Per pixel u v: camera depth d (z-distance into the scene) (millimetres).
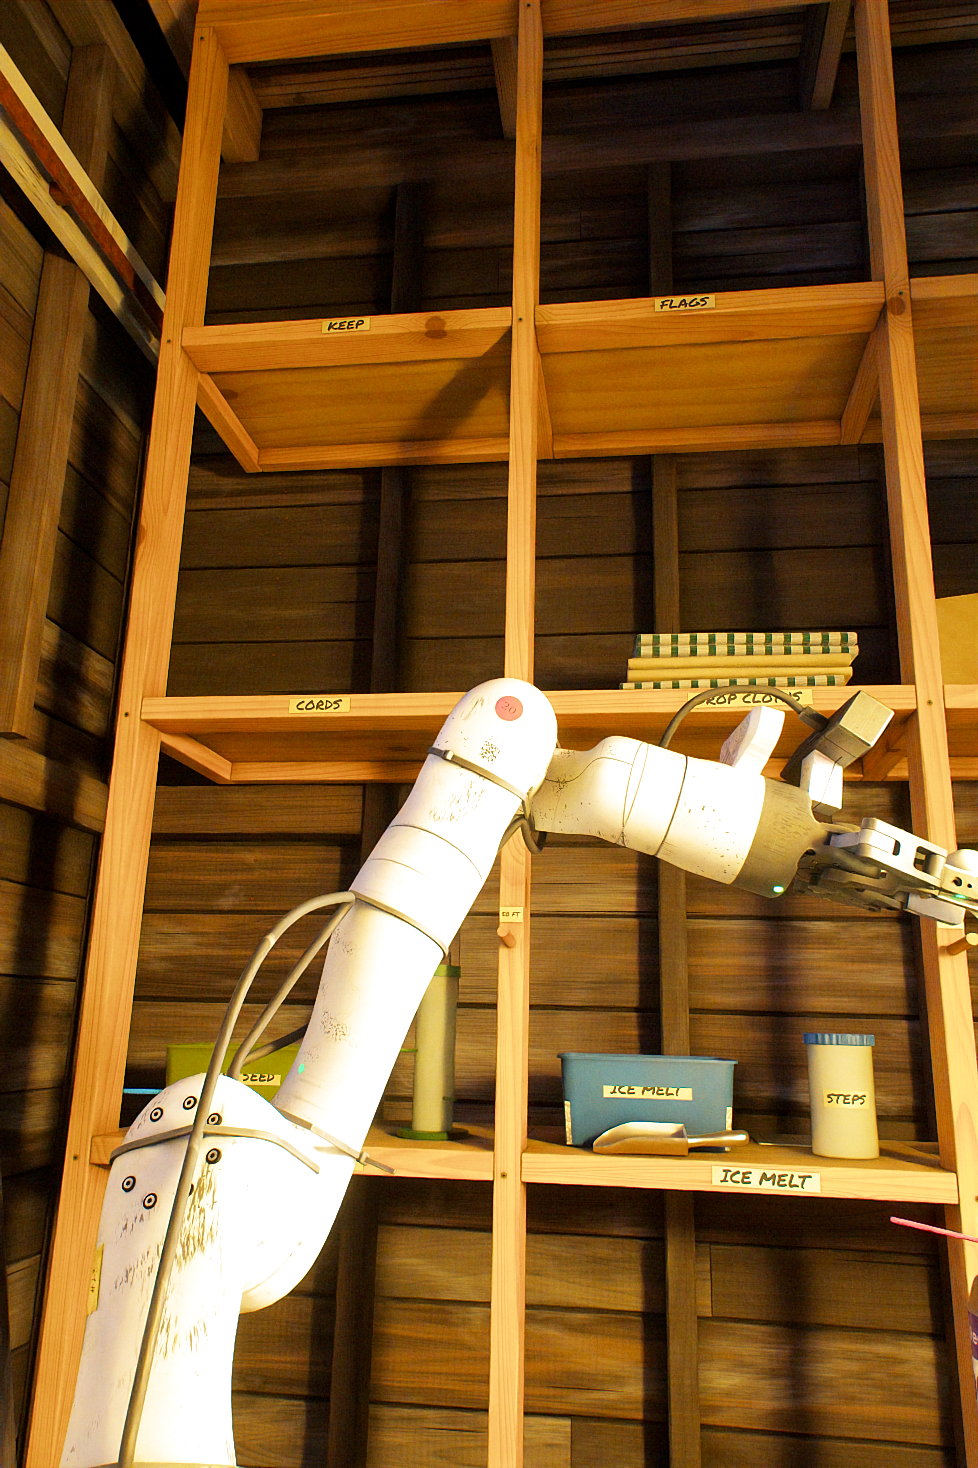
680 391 2122
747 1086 2034
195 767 2077
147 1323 463
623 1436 1916
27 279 2051
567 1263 1998
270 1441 1991
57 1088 2125
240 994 531
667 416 2210
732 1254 1966
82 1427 462
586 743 1979
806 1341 1915
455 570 2390
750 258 2491
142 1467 436
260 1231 525
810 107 2447
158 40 2603
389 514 2336
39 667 2068
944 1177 1460
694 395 2134
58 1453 1535
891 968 2051
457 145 2559
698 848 691
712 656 1767
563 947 2143
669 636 1779
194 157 2081
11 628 1899
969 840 2094
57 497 1991
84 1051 1662
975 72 2532
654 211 2442
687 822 688
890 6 2473
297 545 2456
